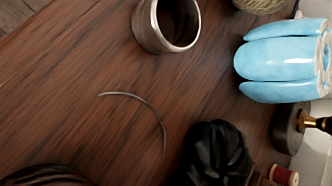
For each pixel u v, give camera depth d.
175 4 0.149
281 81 0.194
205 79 0.192
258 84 0.198
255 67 0.192
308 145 0.358
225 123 0.187
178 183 0.158
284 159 0.340
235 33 0.221
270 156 0.302
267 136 0.290
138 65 0.143
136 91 0.143
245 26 0.234
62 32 0.111
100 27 0.124
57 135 0.111
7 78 0.098
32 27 0.106
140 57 0.144
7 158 0.098
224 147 0.178
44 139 0.107
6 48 0.100
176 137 0.171
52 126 0.110
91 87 0.122
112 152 0.134
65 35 0.111
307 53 0.161
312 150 0.349
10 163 0.098
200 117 0.190
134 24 0.134
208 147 0.160
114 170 0.135
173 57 0.164
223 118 0.215
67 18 0.115
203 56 0.188
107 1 0.126
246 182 0.243
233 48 0.220
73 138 0.117
